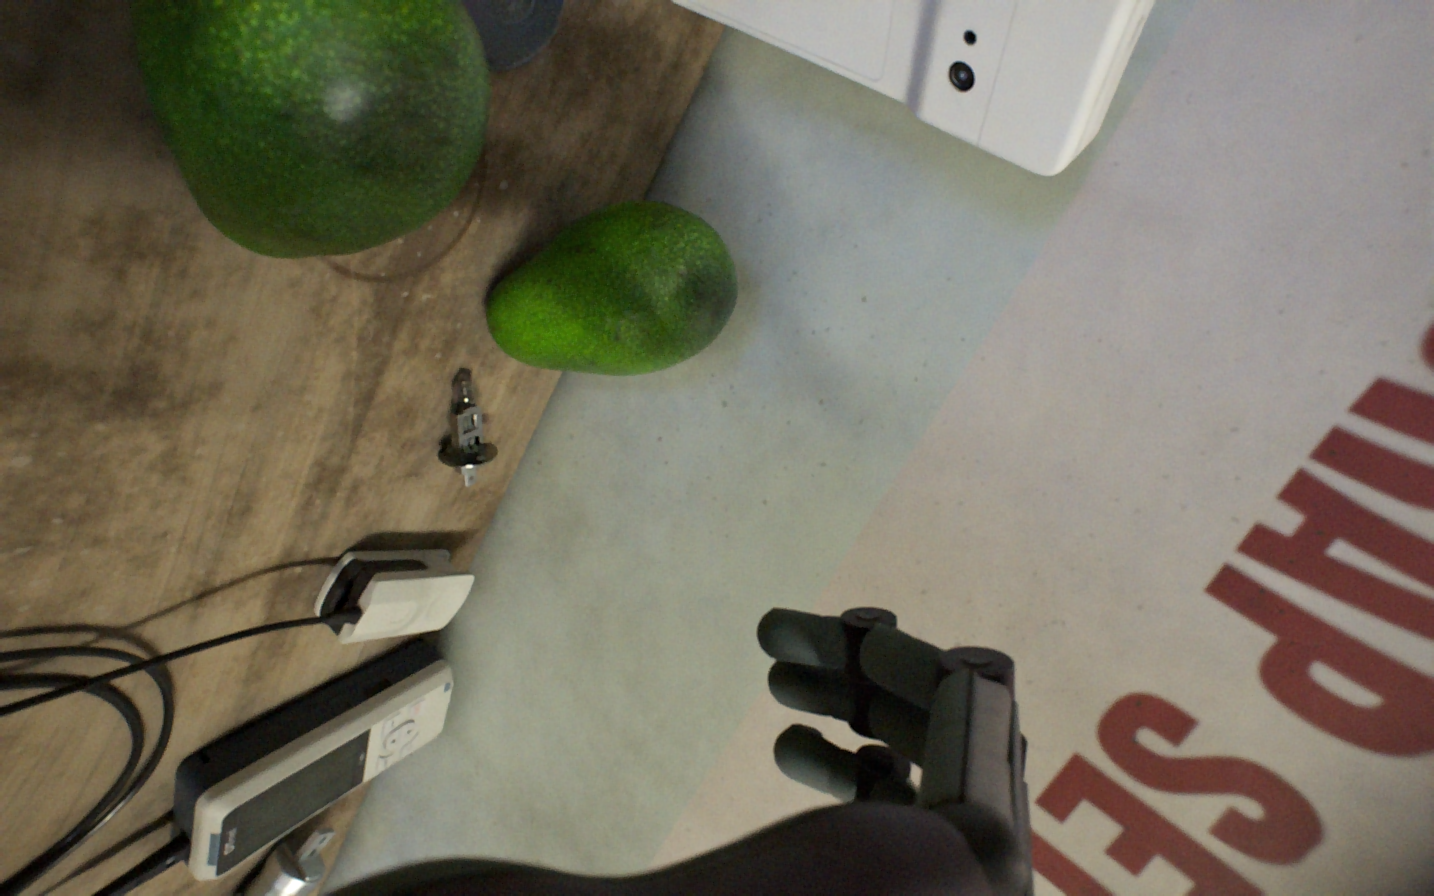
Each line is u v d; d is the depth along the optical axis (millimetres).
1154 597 265
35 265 183
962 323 291
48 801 278
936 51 219
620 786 371
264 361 241
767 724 334
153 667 264
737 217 333
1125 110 264
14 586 222
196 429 235
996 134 223
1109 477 271
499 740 406
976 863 100
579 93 283
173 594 262
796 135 319
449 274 282
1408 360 233
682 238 275
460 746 419
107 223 187
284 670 331
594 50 277
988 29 203
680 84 323
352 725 348
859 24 234
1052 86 202
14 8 163
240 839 322
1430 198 231
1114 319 268
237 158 145
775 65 322
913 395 301
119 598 247
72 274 188
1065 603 278
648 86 309
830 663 189
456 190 174
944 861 97
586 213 322
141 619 258
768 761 335
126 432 218
